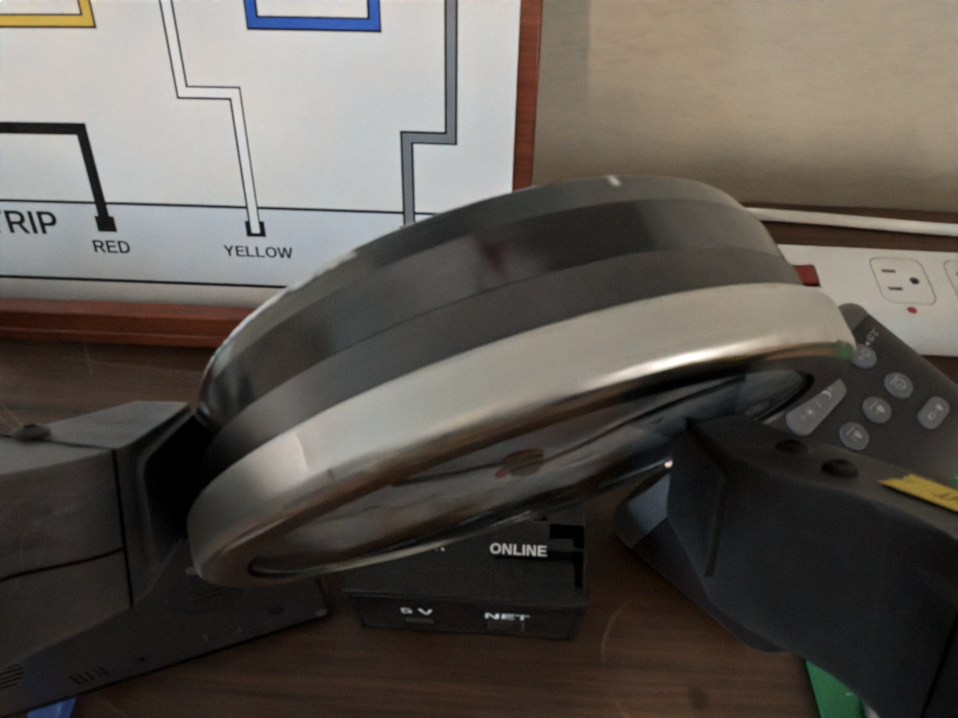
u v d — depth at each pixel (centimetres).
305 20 30.1
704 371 7.1
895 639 7.2
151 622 24.2
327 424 7.0
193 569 22.7
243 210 34.9
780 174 45.3
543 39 39.0
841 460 8.2
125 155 33.7
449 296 7.3
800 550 8.0
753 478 8.3
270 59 31.0
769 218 43.3
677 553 26.0
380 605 25.9
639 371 6.7
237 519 7.7
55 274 37.4
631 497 30.3
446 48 30.4
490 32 29.9
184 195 34.6
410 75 31.0
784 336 7.5
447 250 7.5
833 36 37.7
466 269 7.3
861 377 25.6
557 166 46.0
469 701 27.3
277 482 7.3
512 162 32.8
